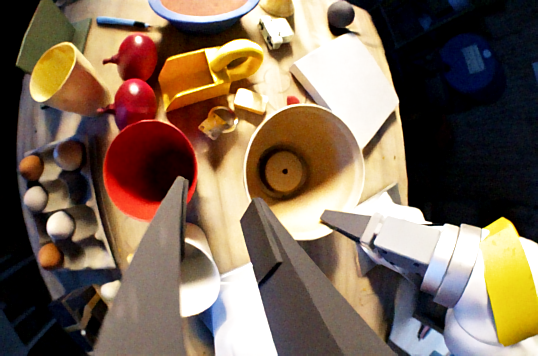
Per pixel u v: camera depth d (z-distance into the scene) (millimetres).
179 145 213
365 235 170
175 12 192
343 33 360
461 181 1468
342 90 323
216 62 213
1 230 365
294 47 320
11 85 396
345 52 328
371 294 401
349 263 368
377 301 413
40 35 91
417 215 318
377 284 406
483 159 1198
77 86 131
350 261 369
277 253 56
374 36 397
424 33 1036
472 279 78
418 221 290
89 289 191
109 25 202
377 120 353
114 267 205
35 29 77
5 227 387
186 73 255
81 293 167
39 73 97
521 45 514
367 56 349
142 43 176
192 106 266
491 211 871
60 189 187
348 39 332
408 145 1269
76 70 118
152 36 235
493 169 1100
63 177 173
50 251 150
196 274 223
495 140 1045
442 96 1520
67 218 175
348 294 373
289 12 306
